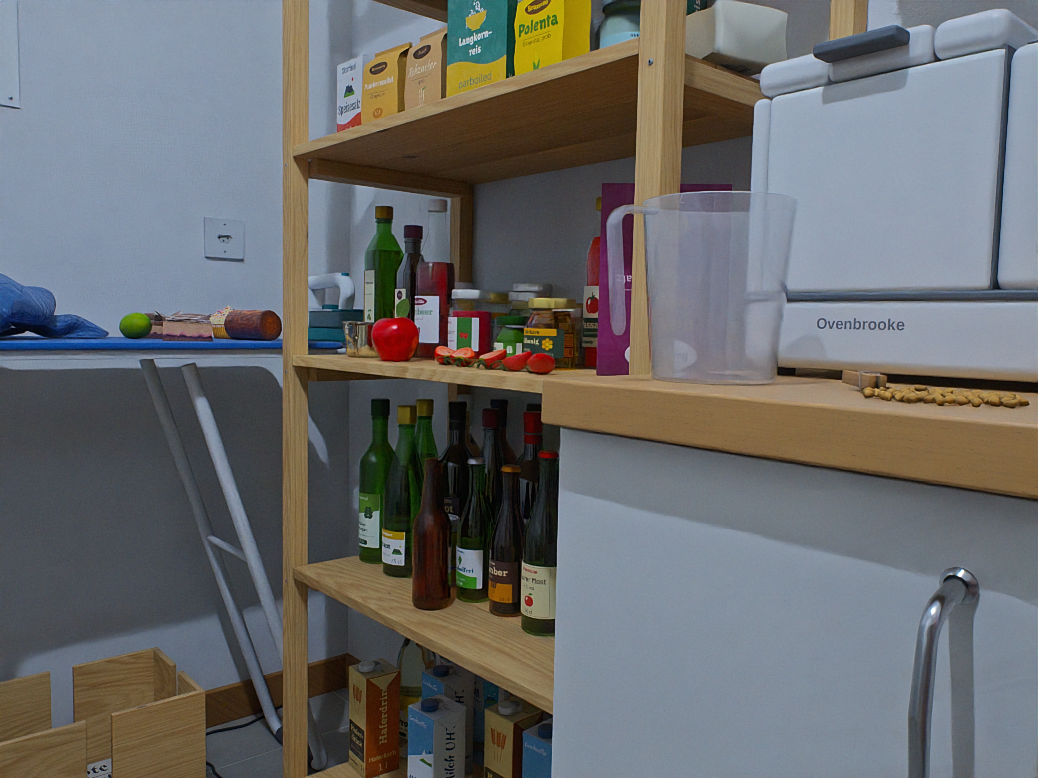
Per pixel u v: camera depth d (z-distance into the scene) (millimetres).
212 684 1961
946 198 676
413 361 1352
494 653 1142
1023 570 447
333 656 2165
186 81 1823
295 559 1524
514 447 1657
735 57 932
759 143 803
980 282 659
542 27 1080
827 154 751
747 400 548
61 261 1692
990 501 458
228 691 1973
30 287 1480
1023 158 633
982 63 652
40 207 1661
